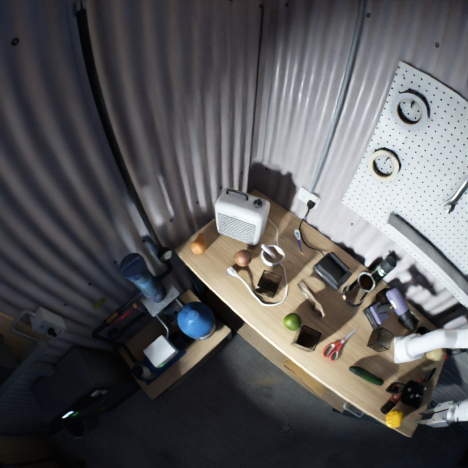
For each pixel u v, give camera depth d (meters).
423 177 0.478
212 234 1.008
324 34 0.418
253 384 1.305
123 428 0.952
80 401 0.567
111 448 0.795
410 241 0.555
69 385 0.567
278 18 0.453
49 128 0.286
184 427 1.052
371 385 0.586
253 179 1.165
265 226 0.953
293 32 0.471
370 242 0.837
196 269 0.895
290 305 0.813
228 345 1.488
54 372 0.581
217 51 0.488
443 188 0.434
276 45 0.553
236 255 0.875
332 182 0.822
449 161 0.373
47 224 0.411
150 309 0.885
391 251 0.780
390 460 0.684
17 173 0.271
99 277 0.690
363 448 0.856
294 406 1.187
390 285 0.881
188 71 0.472
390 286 0.883
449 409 0.230
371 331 0.731
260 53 0.581
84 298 0.678
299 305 0.813
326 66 0.503
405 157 0.494
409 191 0.547
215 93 0.606
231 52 0.515
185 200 0.861
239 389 1.278
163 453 0.876
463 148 0.311
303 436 1.018
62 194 0.419
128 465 0.725
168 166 0.668
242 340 1.517
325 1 0.314
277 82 0.687
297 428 1.068
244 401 1.219
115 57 0.293
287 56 0.560
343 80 0.485
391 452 0.744
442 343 0.432
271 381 1.320
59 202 0.415
